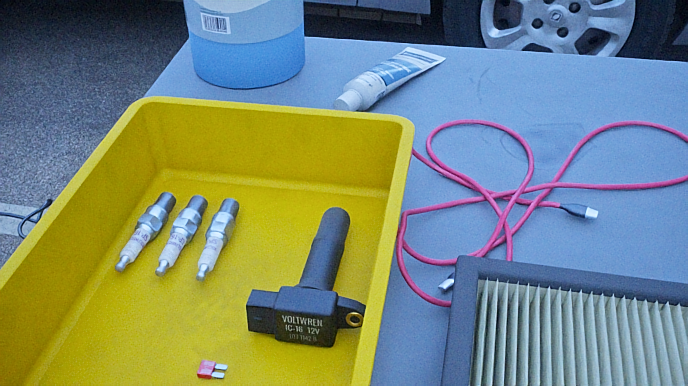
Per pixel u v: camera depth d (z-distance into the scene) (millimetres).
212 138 580
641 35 1900
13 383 423
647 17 1871
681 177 593
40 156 1956
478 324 462
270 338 463
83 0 2793
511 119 676
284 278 506
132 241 517
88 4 2762
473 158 626
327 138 562
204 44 708
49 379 439
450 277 501
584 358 413
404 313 484
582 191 588
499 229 535
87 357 452
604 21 1901
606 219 560
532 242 539
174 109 571
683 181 593
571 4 1910
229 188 589
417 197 584
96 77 2304
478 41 1990
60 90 2240
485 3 1925
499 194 573
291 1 697
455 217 563
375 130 551
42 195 1819
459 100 704
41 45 2488
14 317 421
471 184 586
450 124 663
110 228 527
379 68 702
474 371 432
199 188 589
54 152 1970
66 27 2601
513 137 652
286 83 734
